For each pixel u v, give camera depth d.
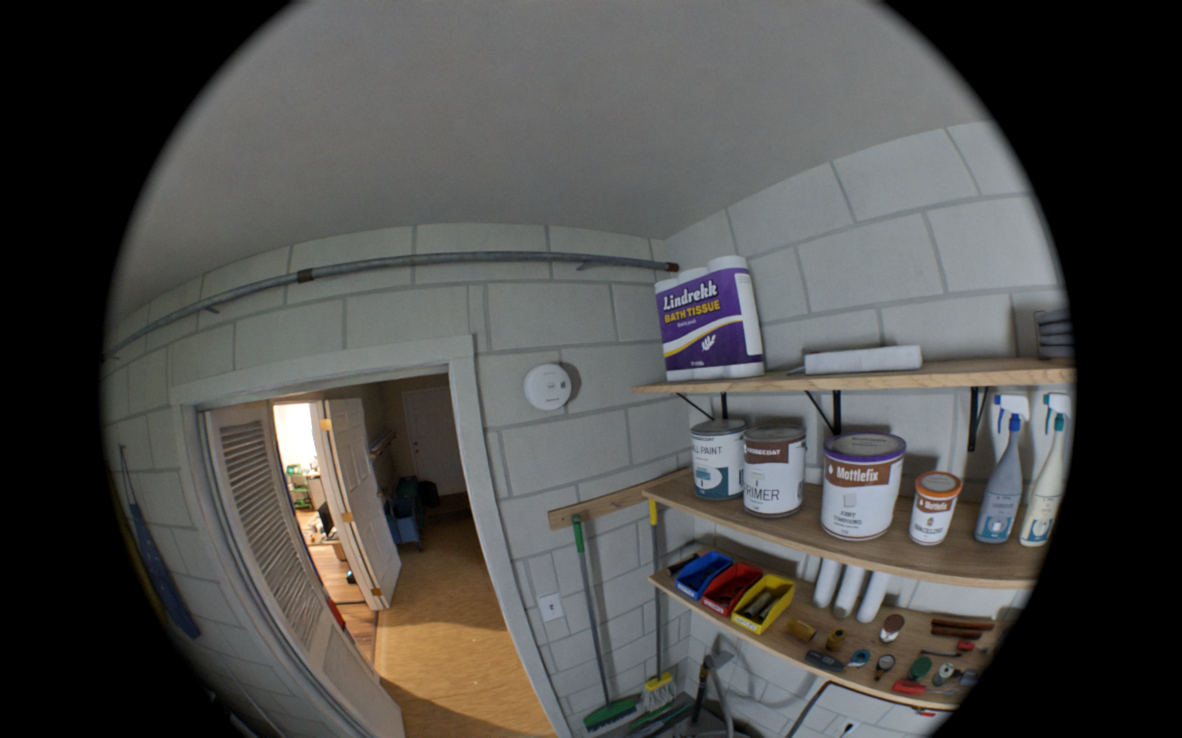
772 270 0.766
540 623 0.881
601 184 0.719
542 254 0.845
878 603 0.405
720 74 0.309
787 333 0.763
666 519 1.119
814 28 0.122
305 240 0.579
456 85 0.306
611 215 0.909
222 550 0.393
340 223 0.587
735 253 0.869
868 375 0.372
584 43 0.260
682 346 0.862
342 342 0.660
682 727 0.892
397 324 0.732
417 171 0.512
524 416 0.889
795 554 0.757
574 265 0.967
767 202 0.715
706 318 0.768
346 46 0.124
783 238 0.705
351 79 0.195
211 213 0.226
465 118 0.396
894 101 0.180
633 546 1.052
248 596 0.426
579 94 0.384
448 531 4.012
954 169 0.175
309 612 0.735
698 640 1.159
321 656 0.617
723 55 0.260
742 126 0.451
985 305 0.227
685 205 0.854
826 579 0.562
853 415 0.604
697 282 0.773
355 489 2.298
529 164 0.592
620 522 1.027
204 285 0.382
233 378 0.469
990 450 0.232
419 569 2.929
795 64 0.227
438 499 5.053
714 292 0.727
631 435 1.050
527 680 1.466
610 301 1.025
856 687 0.247
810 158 0.509
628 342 1.053
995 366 0.164
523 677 1.494
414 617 2.059
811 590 0.650
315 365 0.611
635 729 0.991
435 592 2.511
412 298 0.749
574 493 0.953
